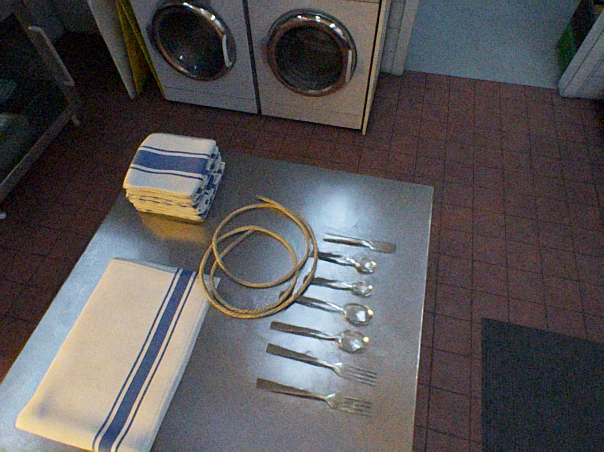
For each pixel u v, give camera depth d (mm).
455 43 2722
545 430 1404
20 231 1951
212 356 693
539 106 2345
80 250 1880
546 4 2965
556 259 1782
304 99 2176
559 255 1793
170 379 666
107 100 2489
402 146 2196
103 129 2342
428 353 1568
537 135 2214
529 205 1951
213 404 650
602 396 1459
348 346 694
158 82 2383
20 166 1933
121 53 2297
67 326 732
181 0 1845
